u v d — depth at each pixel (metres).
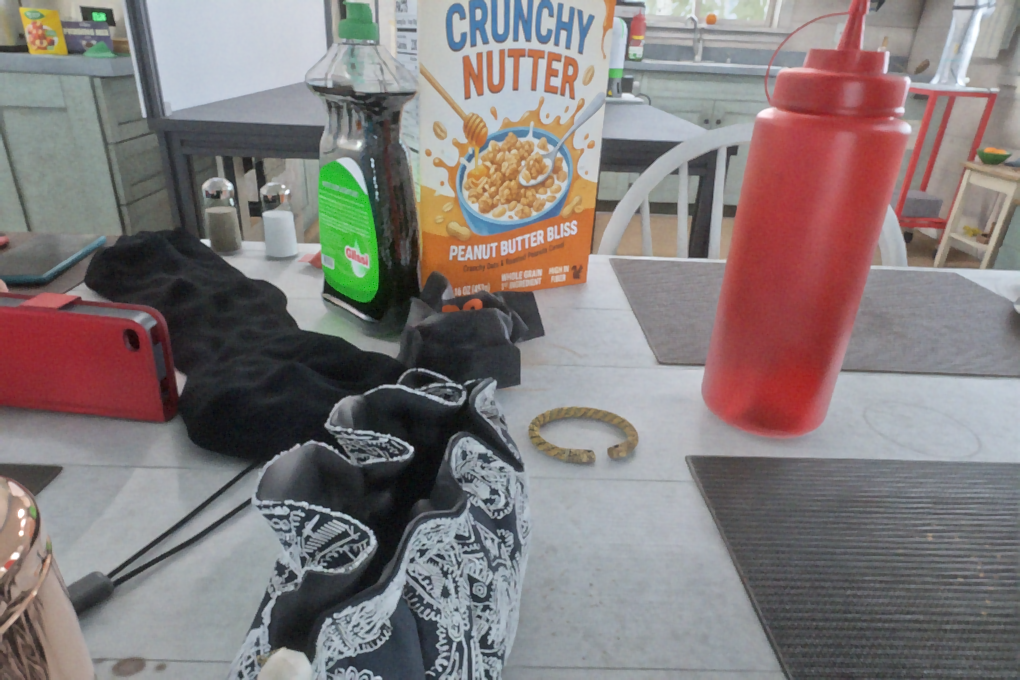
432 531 0.212
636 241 3.622
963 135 3.775
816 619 0.311
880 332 0.639
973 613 0.319
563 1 0.591
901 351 0.601
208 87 1.629
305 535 0.201
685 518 0.377
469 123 0.594
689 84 3.794
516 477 0.303
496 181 0.632
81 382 0.430
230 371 0.429
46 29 1.523
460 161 0.605
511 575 0.259
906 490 0.407
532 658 0.287
